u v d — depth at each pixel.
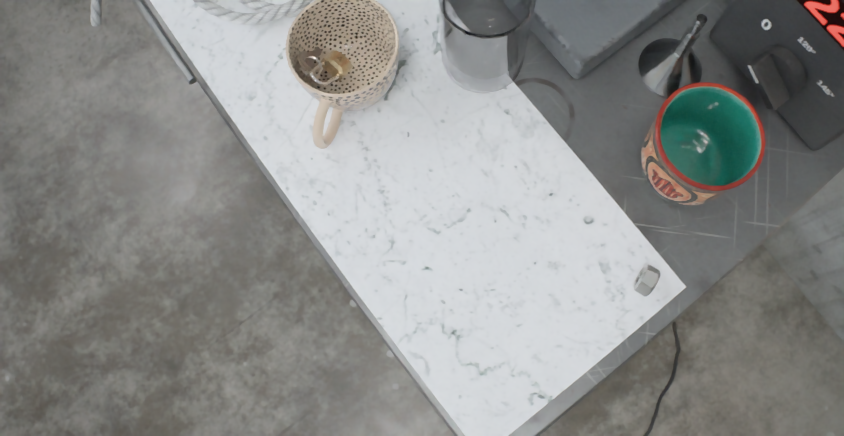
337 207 0.670
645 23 0.695
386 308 0.646
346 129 0.691
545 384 0.629
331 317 1.508
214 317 1.505
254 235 1.553
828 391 1.473
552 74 0.708
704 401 1.468
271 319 1.506
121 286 1.519
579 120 0.696
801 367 1.486
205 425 1.444
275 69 0.707
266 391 1.465
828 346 1.498
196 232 1.553
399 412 1.458
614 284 0.654
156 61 1.661
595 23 0.680
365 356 1.488
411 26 0.720
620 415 1.460
